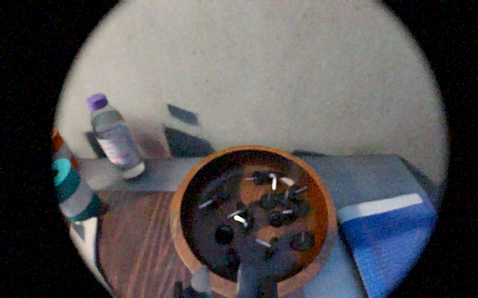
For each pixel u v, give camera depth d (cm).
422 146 52.6
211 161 32.3
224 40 29.3
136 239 27.4
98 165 38.6
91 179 35.5
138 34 26.9
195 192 31.2
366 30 28.8
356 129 45.5
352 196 36.5
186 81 33.8
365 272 23.6
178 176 38.0
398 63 33.1
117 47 27.8
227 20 27.1
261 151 35.2
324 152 50.7
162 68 31.5
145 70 31.4
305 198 33.0
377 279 21.9
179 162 41.0
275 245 24.3
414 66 33.4
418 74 34.7
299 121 42.5
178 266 25.1
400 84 36.7
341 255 27.5
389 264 24.2
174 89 34.7
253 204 32.5
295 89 36.7
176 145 44.9
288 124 42.9
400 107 41.2
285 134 45.0
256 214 31.1
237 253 25.1
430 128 47.0
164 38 28.0
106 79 31.4
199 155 47.9
